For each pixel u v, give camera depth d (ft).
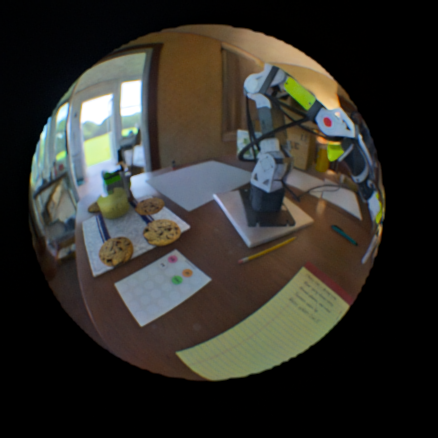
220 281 0.793
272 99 0.786
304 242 1.012
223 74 5.107
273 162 1.006
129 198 1.602
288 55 3.438
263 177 1.131
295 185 1.947
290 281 0.718
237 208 1.342
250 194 1.398
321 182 2.143
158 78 3.755
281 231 1.065
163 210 1.385
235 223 1.169
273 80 0.706
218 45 3.950
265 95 0.815
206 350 0.409
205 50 3.897
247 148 0.712
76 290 2.296
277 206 1.211
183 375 0.222
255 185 1.239
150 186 1.862
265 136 0.654
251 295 0.699
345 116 0.388
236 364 0.307
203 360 0.349
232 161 2.807
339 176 2.322
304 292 0.624
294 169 2.621
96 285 0.656
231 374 0.224
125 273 0.792
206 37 3.290
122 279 0.748
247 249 1.004
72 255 3.163
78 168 8.817
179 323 0.558
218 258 0.944
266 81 0.741
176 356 0.372
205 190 1.733
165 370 0.245
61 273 2.493
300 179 2.174
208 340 0.476
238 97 6.019
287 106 0.723
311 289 0.627
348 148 0.476
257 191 1.183
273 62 5.583
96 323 0.405
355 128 0.351
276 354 0.305
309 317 0.459
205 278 0.809
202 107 5.461
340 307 0.377
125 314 0.546
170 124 4.995
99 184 8.334
